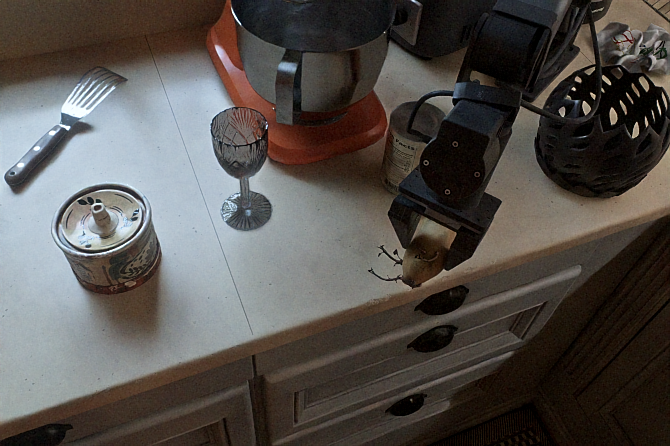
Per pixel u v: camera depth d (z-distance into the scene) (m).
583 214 0.879
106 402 0.700
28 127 0.922
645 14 1.207
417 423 1.339
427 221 0.753
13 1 0.941
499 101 0.566
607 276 1.125
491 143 0.541
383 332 0.906
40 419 0.671
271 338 0.738
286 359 0.848
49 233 0.806
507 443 1.574
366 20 0.912
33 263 0.777
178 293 0.762
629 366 1.256
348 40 0.950
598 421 1.409
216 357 0.720
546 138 0.877
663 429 1.234
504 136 0.595
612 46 1.097
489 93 0.569
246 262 0.796
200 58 1.045
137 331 0.727
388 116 0.983
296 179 0.889
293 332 0.747
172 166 0.891
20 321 0.726
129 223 0.728
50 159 0.886
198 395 0.827
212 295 0.763
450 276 0.804
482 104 0.568
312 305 0.762
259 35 0.921
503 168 0.926
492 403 1.543
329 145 0.888
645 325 1.203
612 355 1.309
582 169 0.849
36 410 0.664
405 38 1.055
